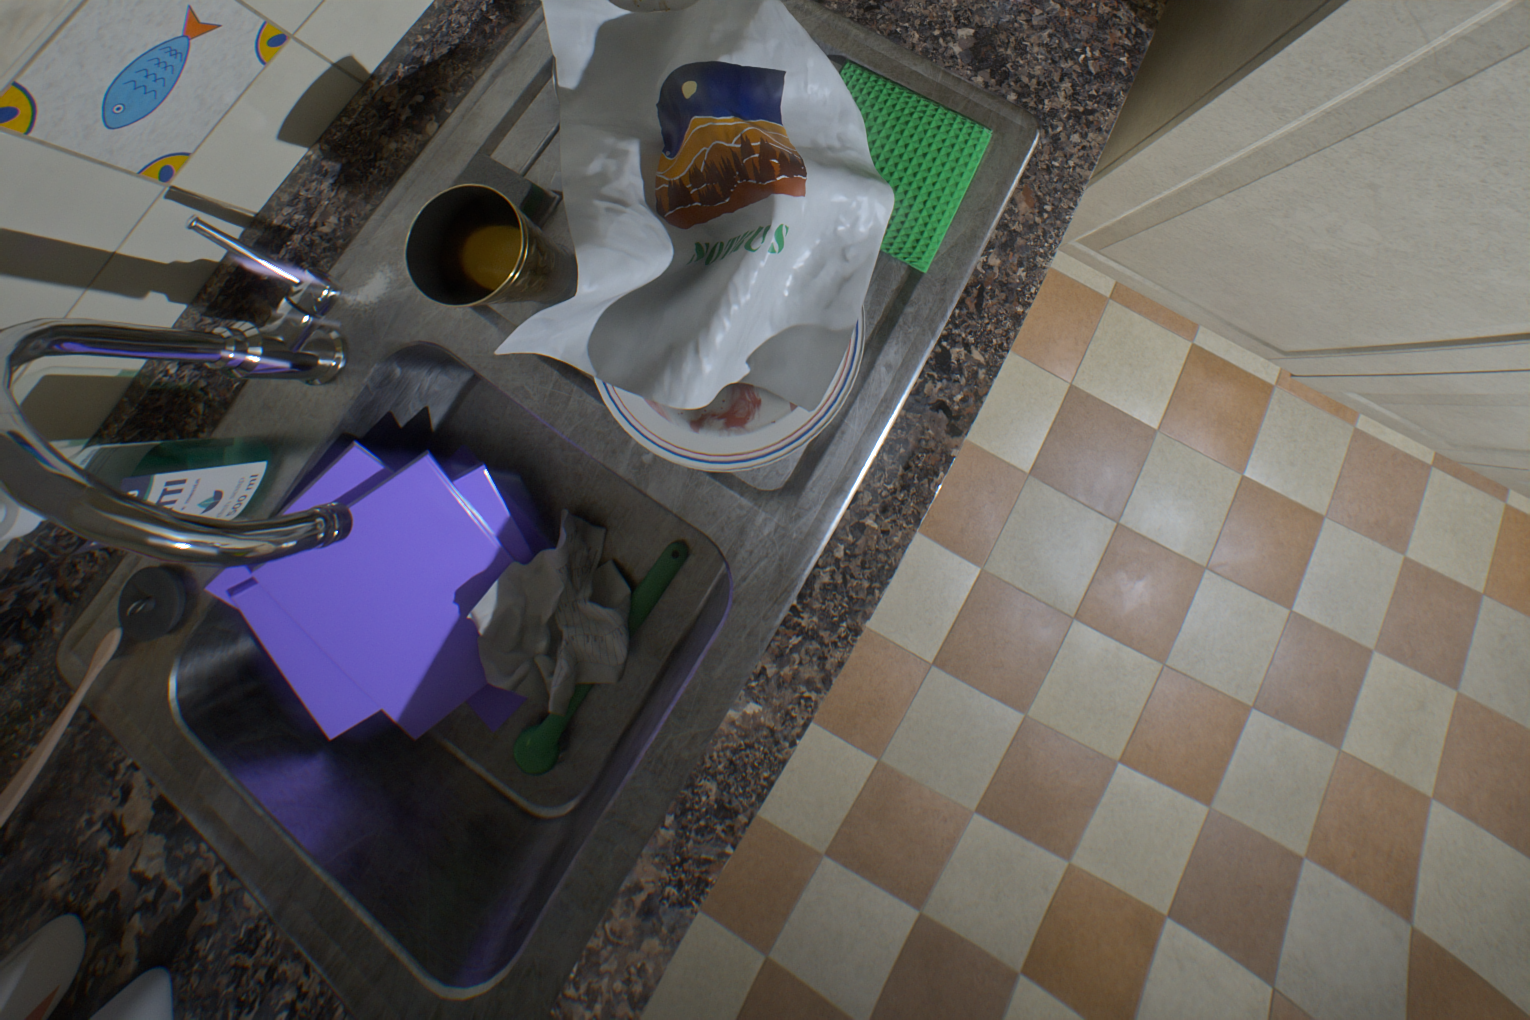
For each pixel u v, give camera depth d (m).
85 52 0.382
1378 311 0.851
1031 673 1.159
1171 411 1.350
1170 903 0.988
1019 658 1.170
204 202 0.512
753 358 0.544
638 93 0.653
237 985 0.384
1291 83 0.590
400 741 0.543
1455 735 1.076
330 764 0.481
